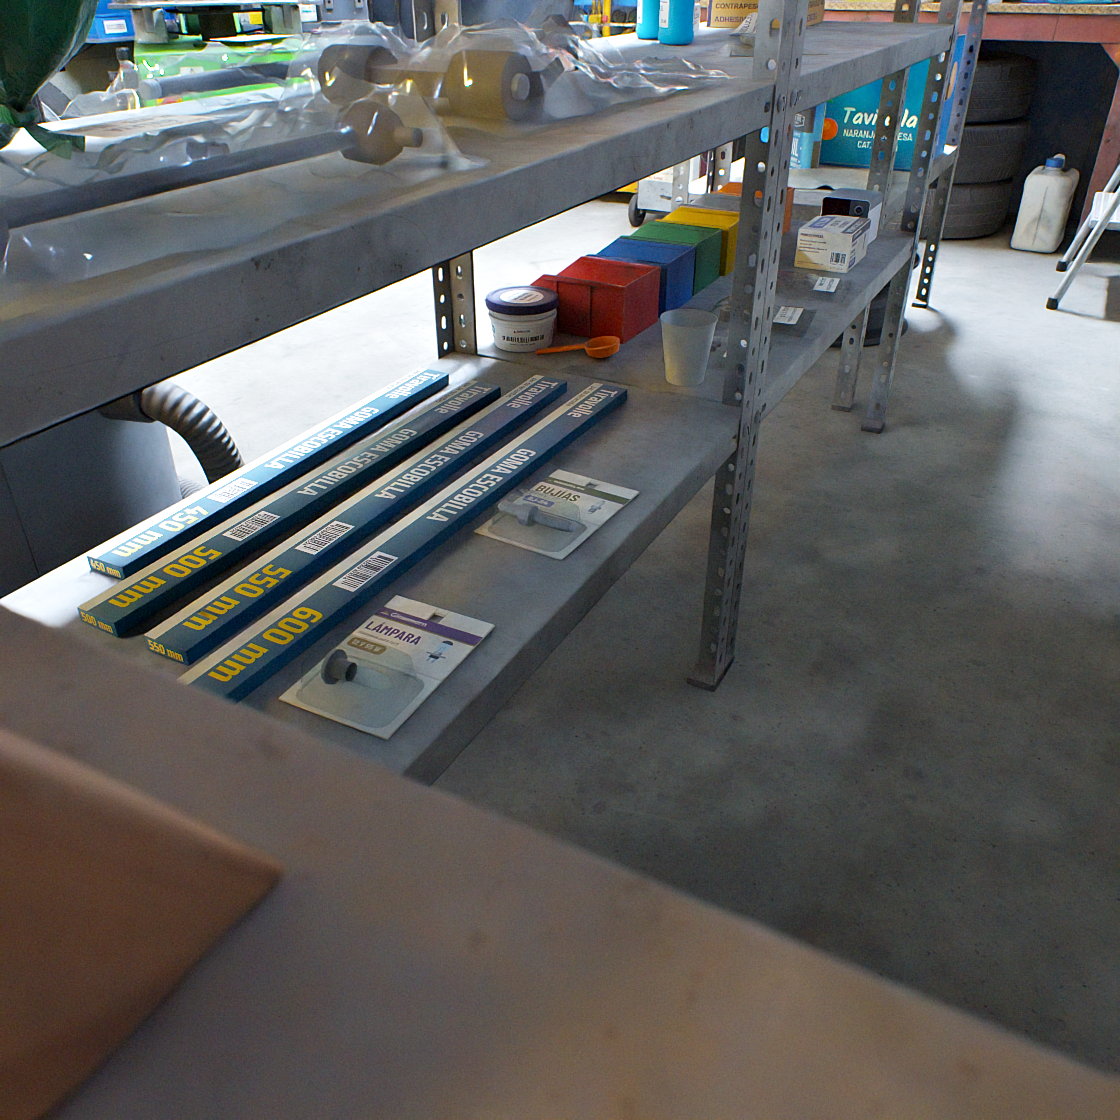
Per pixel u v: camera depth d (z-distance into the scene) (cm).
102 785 7.6
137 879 7.2
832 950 93.0
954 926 95.2
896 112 171.3
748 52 115.0
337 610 73.2
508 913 8.6
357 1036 7.6
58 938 6.7
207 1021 7.8
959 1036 7.6
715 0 152.3
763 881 100.0
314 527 83.7
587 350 121.2
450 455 95.5
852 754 115.7
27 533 94.6
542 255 307.6
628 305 124.5
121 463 100.7
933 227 252.1
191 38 309.1
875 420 194.8
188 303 37.1
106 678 11.5
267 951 8.3
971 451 185.2
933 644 133.9
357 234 44.4
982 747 116.5
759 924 95.6
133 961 7.4
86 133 38.4
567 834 105.5
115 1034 7.4
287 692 66.8
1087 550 154.5
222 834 9.2
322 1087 7.3
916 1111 7.1
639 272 131.5
